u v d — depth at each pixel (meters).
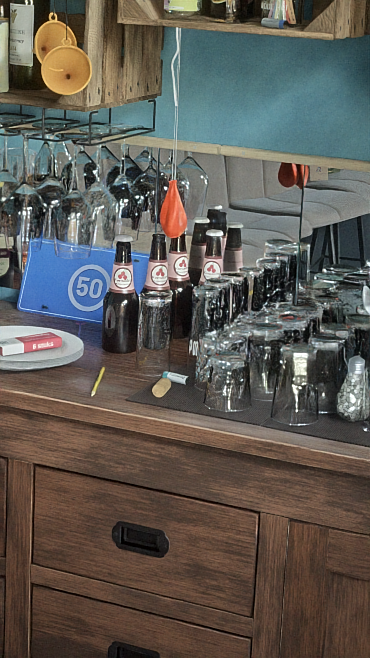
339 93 2.802
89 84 2.685
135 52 2.827
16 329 2.878
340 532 2.422
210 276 2.913
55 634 2.707
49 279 3.106
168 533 2.562
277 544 2.479
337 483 2.410
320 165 2.833
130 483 2.573
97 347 2.887
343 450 2.392
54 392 2.608
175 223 2.627
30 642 2.741
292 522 2.454
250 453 2.441
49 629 2.710
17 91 2.860
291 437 2.440
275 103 2.859
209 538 2.530
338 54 2.787
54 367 2.750
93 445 2.587
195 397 2.608
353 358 2.490
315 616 2.474
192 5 2.586
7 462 2.675
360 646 2.465
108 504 2.599
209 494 2.512
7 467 2.678
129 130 2.918
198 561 2.549
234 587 2.531
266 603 2.512
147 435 2.538
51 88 2.649
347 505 2.411
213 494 2.509
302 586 2.472
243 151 2.891
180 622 2.593
